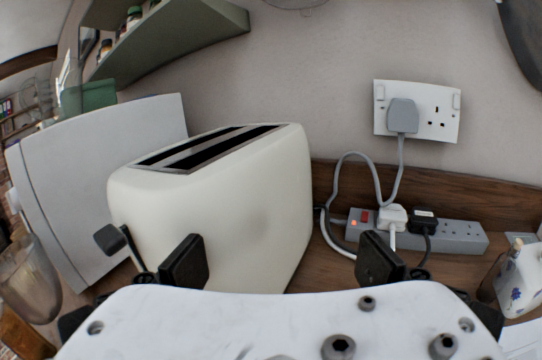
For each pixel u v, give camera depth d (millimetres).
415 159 289
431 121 226
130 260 304
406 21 198
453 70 193
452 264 206
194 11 229
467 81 186
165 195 108
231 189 129
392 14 204
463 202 248
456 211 260
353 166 334
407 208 311
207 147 193
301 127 252
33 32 523
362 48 257
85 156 218
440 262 219
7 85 785
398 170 296
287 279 231
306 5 234
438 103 210
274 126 274
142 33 259
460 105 210
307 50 300
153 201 108
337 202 376
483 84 168
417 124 222
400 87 231
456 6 130
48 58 1029
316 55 297
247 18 306
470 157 230
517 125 145
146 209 110
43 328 111
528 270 70
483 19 106
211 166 137
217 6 234
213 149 201
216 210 120
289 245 222
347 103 311
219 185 123
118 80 471
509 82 128
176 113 369
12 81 839
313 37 284
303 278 258
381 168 310
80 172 213
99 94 329
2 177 1001
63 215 188
